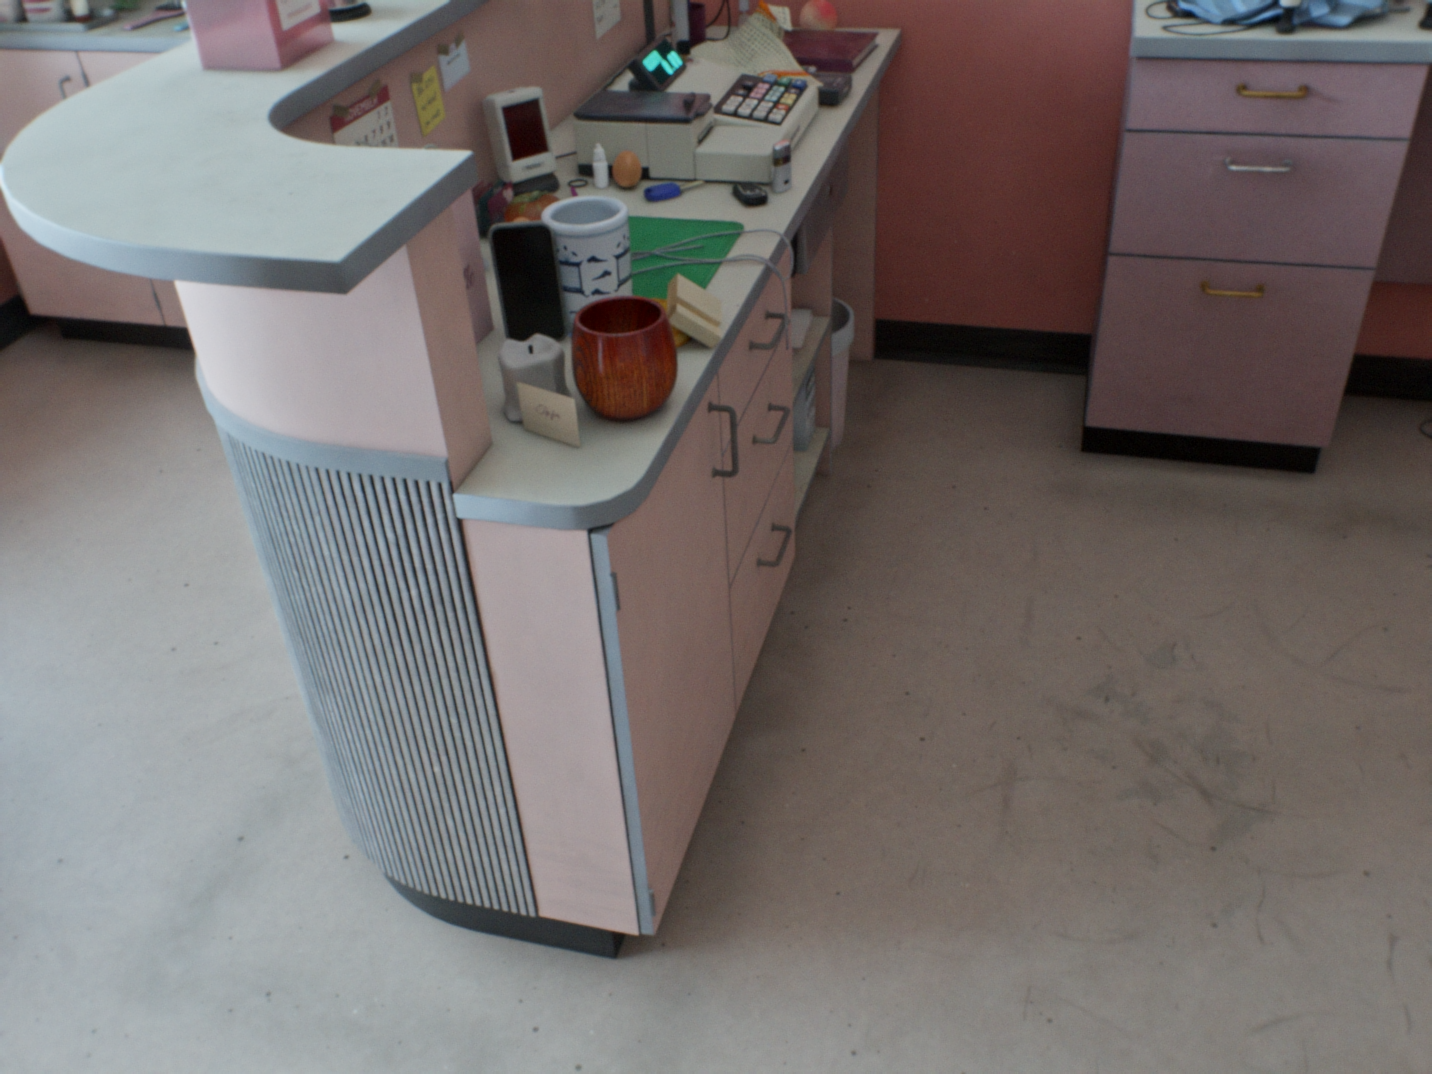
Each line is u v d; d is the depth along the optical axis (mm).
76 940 1800
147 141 1298
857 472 2682
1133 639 2205
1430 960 1662
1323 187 2214
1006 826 1881
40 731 2158
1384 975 1647
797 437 2522
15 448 2948
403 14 1689
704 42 2521
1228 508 2507
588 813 1524
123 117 1371
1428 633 2179
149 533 2632
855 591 2354
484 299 1556
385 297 1177
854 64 2423
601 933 1701
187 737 2127
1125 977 1665
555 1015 1662
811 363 2329
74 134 1331
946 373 3010
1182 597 2291
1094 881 1792
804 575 2402
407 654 1443
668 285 1537
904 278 2964
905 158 2804
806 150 2067
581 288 1510
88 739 2136
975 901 1775
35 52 2858
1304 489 2547
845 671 2177
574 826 1545
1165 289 2390
